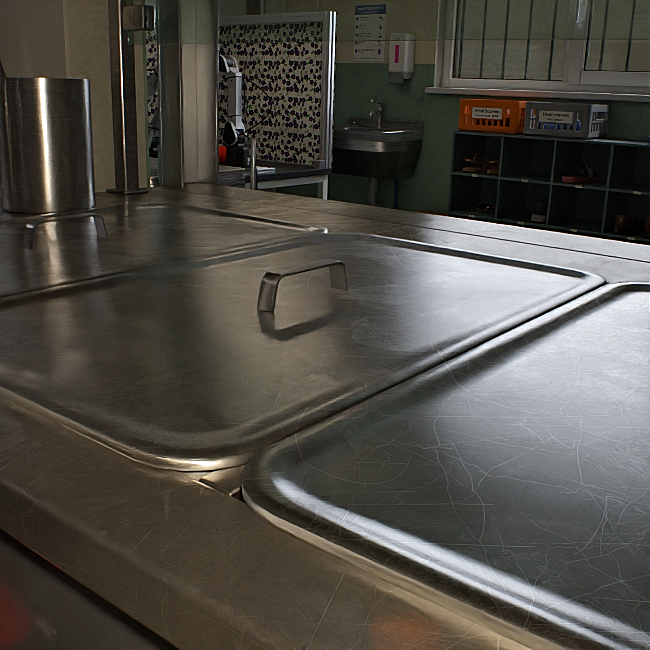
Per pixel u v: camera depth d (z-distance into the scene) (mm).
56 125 992
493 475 352
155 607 286
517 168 3811
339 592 273
